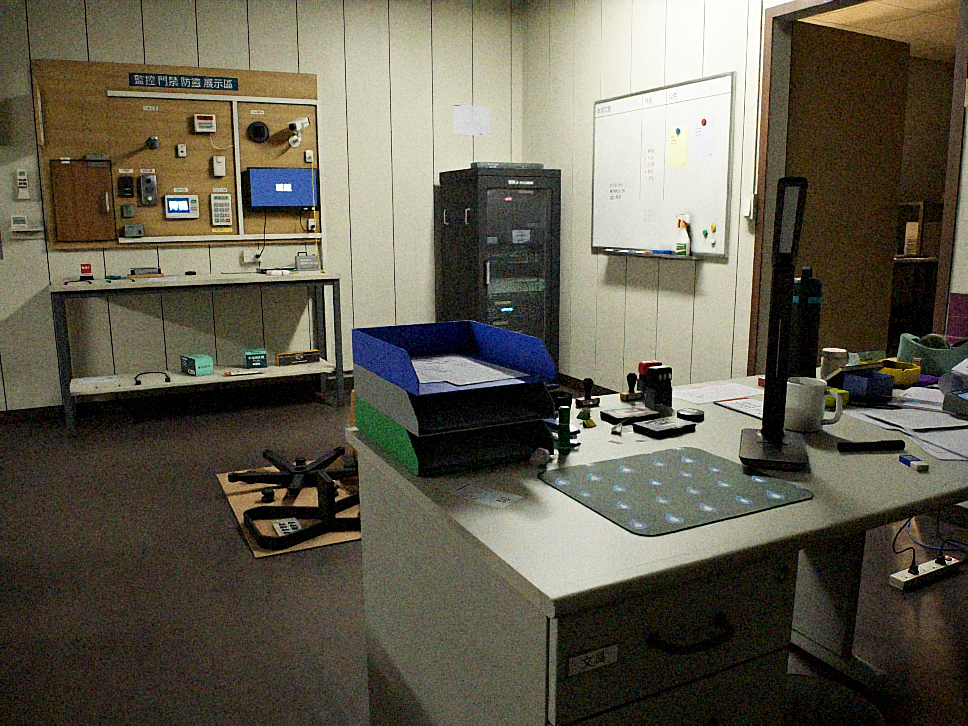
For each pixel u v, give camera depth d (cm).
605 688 94.1
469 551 109.1
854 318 408.7
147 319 465.9
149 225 454.6
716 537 100.9
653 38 419.3
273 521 296.7
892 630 214.9
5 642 209.7
